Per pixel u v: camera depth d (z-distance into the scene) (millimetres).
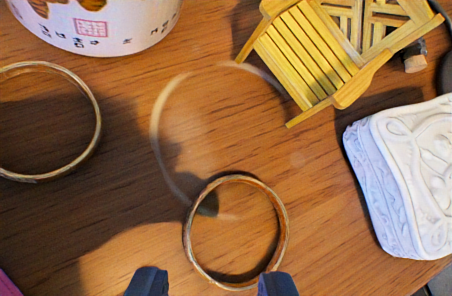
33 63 173
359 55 203
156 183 188
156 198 186
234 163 206
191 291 181
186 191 193
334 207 221
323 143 230
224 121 211
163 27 193
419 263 232
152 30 185
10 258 159
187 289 180
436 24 160
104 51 186
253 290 191
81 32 166
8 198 164
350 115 244
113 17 157
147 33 185
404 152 197
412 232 190
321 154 228
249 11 237
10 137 171
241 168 207
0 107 173
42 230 166
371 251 222
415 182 194
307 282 203
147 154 191
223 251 191
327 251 212
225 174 203
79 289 165
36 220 166
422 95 272
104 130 186
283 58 193
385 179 201
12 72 172
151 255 179
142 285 100
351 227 222
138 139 191
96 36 170
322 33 207
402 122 202
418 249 190
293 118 214
